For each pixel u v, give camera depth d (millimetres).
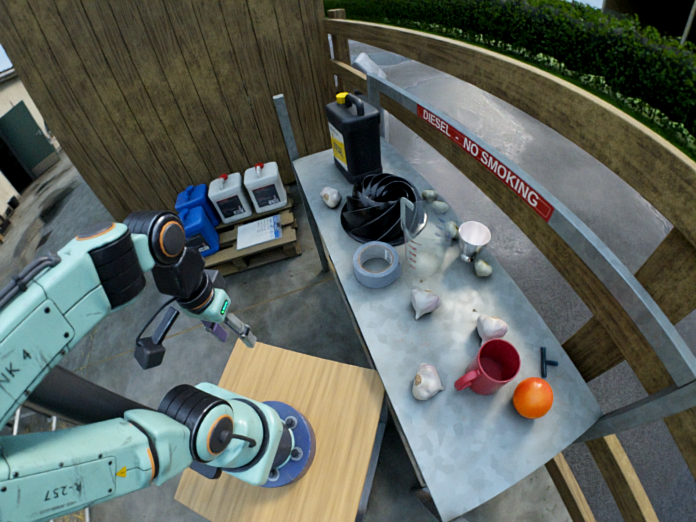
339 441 505
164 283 240
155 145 1597
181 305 266
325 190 851
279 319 1524
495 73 503
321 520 414
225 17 1210
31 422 1154
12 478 73
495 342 470
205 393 291
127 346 1505
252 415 349
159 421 219
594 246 355
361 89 1286
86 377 1377
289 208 1895
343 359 1347
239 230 1797
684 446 254
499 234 1711
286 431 460
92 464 133
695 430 236
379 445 971
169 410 255
